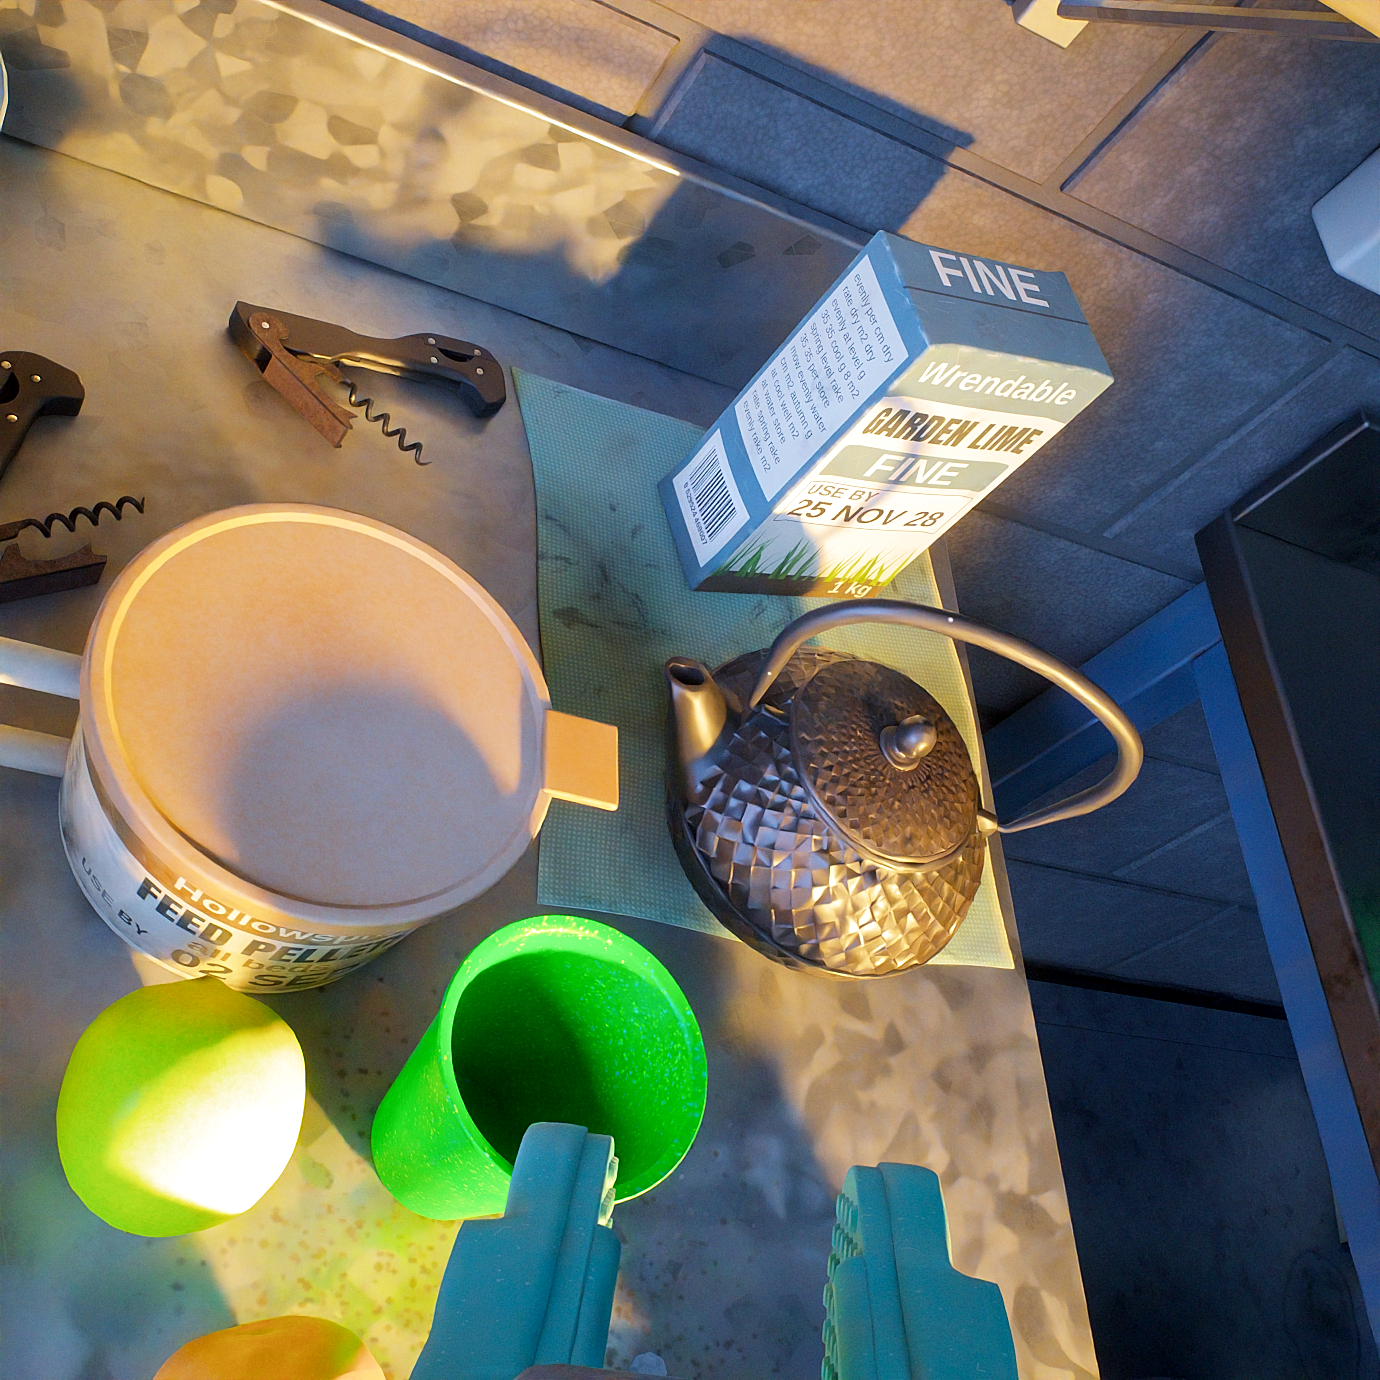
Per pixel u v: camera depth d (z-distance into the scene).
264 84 0.612
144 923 0.473
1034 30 0.625
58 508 0.556
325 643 0.482
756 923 0.576
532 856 0.588
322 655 0.479
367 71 0.609
